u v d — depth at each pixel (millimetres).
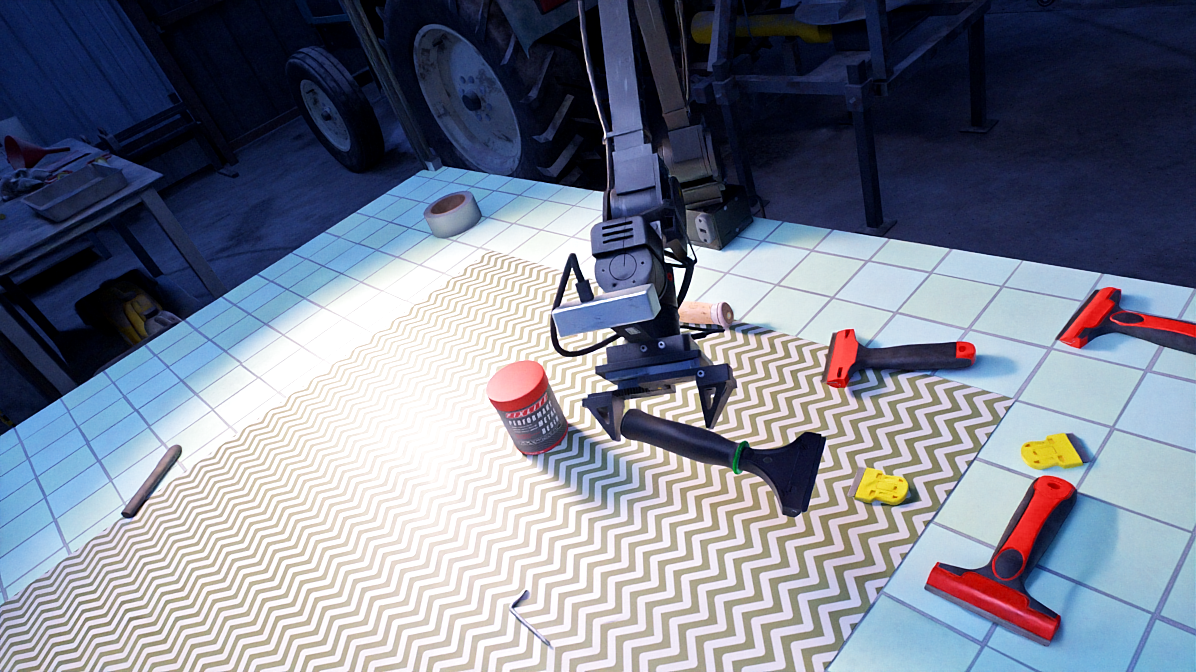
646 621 726
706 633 697
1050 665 589
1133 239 2097
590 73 822
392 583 865
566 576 797
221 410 1298
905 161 2797
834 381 875
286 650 836
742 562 745
